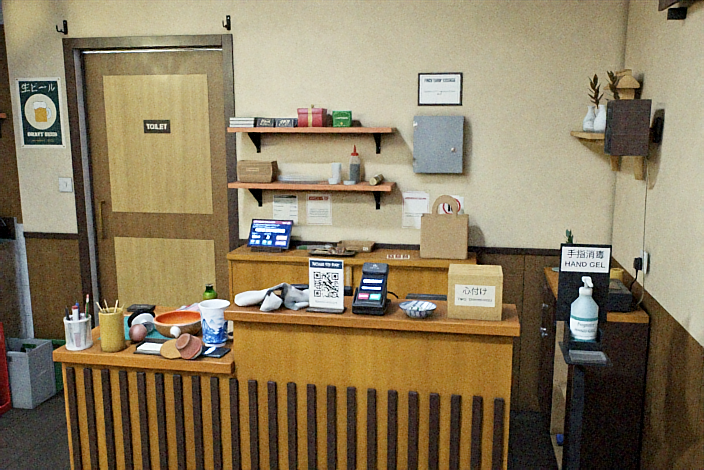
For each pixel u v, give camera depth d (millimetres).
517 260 3596
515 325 1798
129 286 4137
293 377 1988
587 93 3377
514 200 3540
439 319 1852
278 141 3716
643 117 2572
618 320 2702
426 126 3475
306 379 1981
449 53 3463
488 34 3411
